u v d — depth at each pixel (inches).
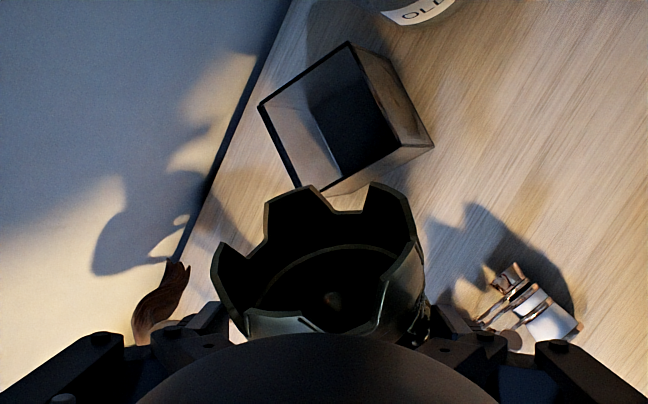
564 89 14.10
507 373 5.80
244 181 18.80
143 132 15.83
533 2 14.26
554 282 14.60
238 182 18.92
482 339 6.00
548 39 14.17
